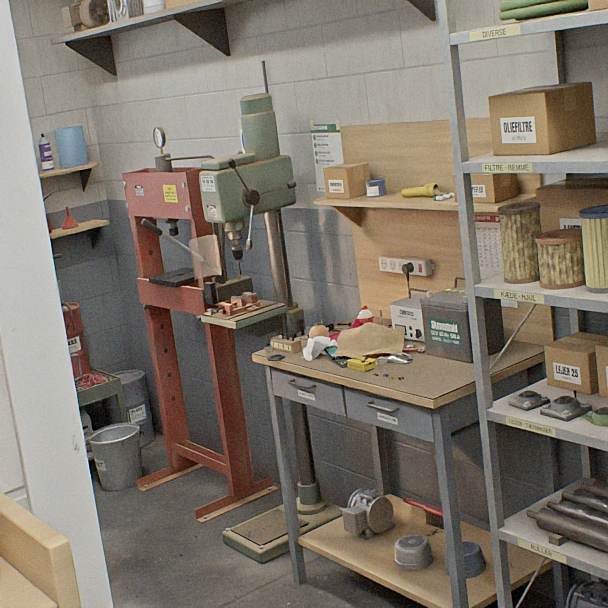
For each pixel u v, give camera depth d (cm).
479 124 385.1
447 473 356.3
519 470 409.2
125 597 467.6
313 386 408.5
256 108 467.9
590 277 304.0
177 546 508.6
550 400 341.1
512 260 327.0
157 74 575.9
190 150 564.1
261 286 534.6
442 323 383.2
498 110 324.7
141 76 591.2
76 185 649.3
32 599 83.7
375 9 421.0
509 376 376.6
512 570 393.5
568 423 320.2
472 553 393.6
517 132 319.7
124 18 548.8
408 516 451.1
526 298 317.4
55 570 82.1
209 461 560.7
